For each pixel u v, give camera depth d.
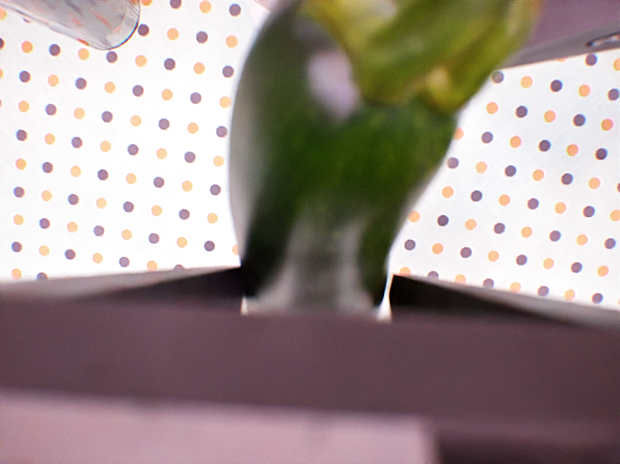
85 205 0.357
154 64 0.340
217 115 0.345
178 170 0.351
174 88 0.343
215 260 0.361
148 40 0.338
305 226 0.060
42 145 0.351
